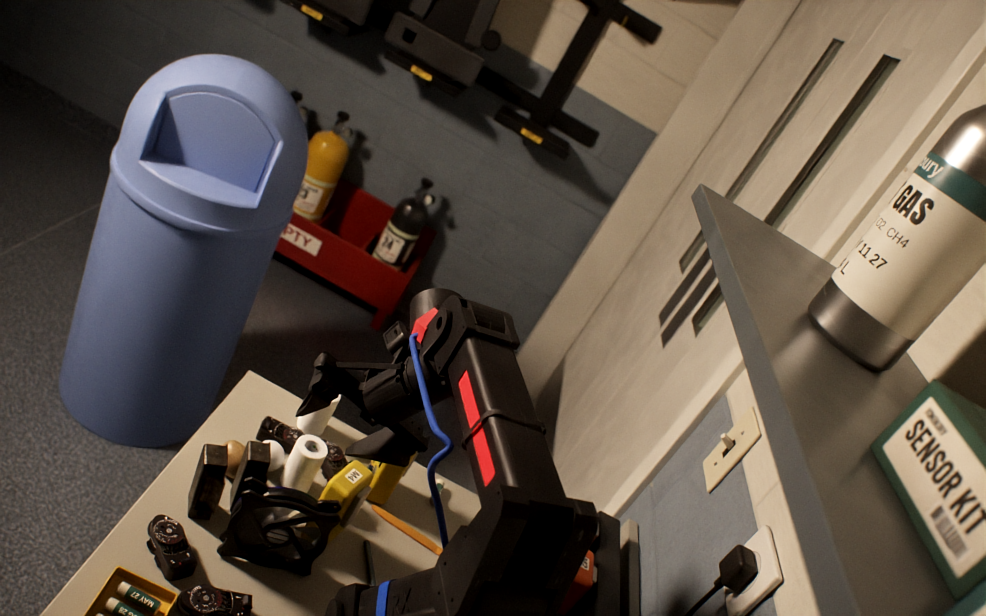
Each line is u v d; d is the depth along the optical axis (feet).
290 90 9.741
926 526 1.263
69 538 5.566
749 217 2.883
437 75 8.627
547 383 10.394
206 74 5.305
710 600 2.787
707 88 8.512
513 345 2.271
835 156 5.032
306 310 9.674
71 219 8.728
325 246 9.675
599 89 9.080
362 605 2.348
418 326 2.479
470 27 8.297
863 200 3.174
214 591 2.626
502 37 9.011
